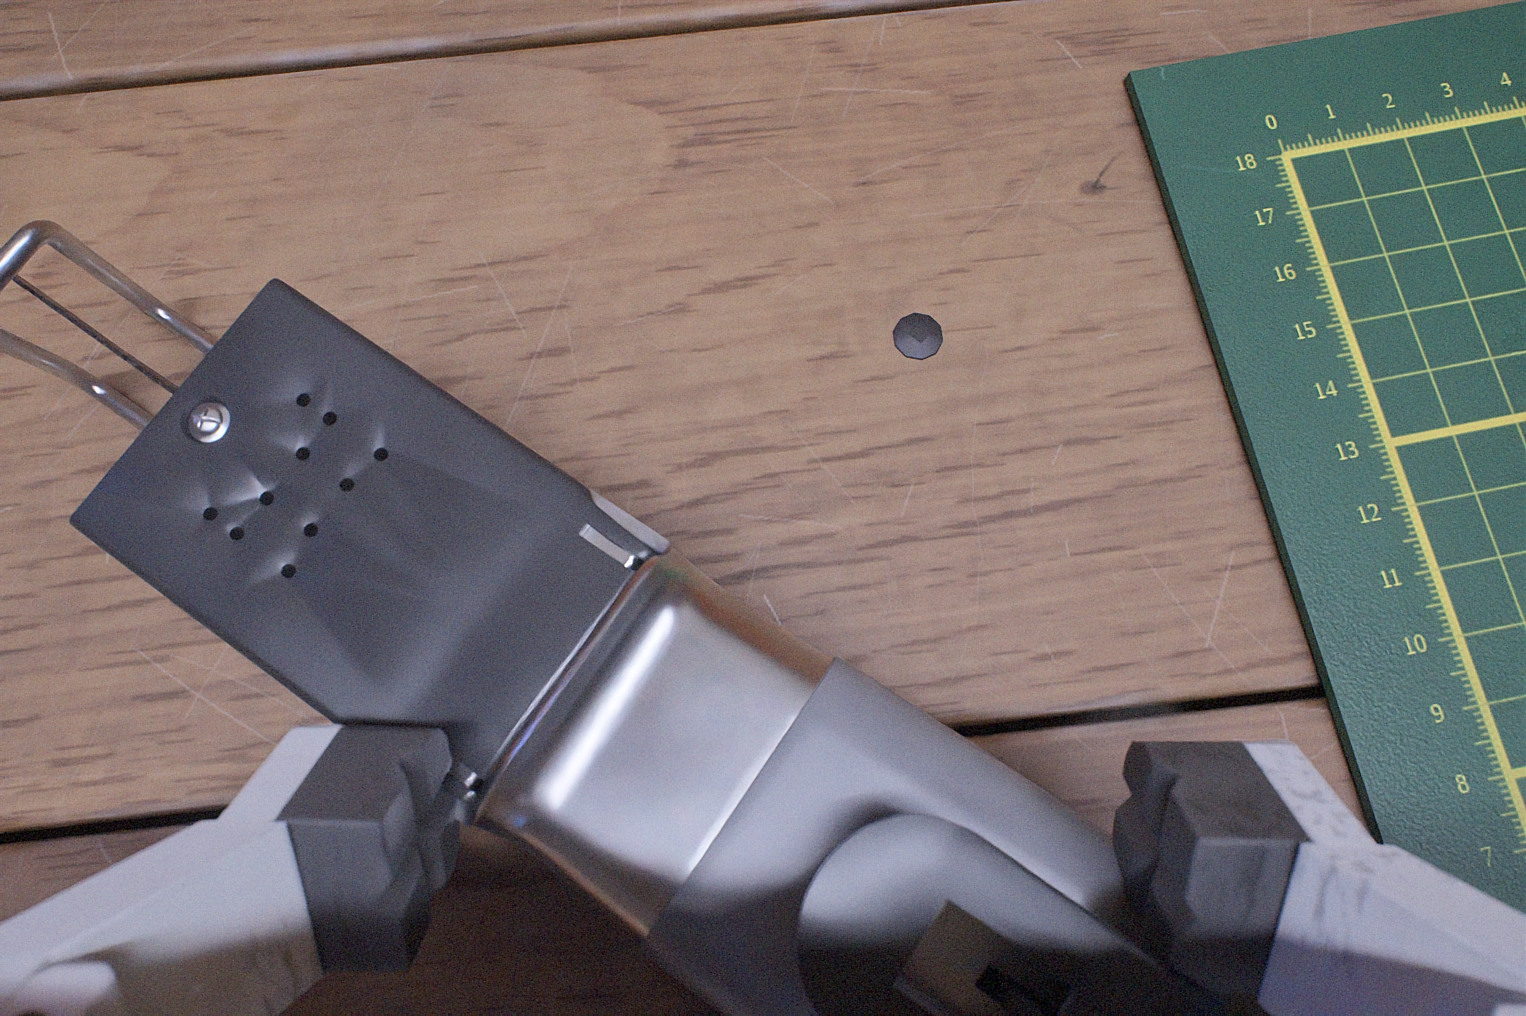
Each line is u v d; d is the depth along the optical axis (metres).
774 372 0.157
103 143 0.166
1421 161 0.160
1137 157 0.165
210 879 0.081
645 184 0.164
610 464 0.154
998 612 0.148
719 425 0.155
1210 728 0.144
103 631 0.148
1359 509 0.148
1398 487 0.148
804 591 0.149
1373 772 0.139
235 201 0.164
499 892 0.140
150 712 0.146
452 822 0.105
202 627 0.148
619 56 0.169
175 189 0.164
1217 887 0.085
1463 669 0.142
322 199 0.164
